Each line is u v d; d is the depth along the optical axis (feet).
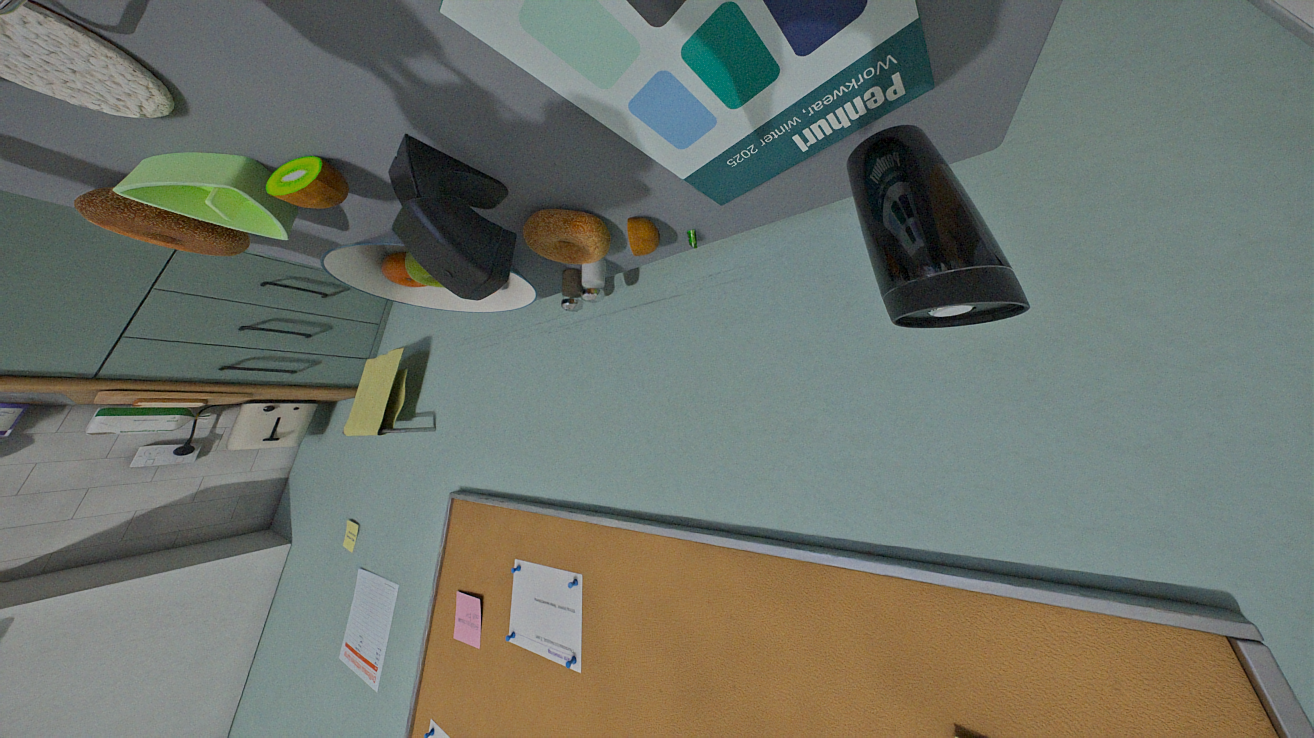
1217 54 0.880
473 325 2.728
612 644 1.254
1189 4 0.940
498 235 0.972
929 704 0.790
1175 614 0.643
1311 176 0.741
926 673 0.808
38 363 2.228
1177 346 0.775
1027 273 0.961
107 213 0.962
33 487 2.937
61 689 2.383
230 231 1.133
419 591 2.047
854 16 0.637
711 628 1.091
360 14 0.618
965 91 0.817
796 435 1.166
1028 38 0.700
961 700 0.766
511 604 1.574
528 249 1.498
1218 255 0.781
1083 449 0.806
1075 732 0.673
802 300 1.301
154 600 2.751
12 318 2.194
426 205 0.852
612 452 1.575
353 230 1.298
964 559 0.858
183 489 3.546
